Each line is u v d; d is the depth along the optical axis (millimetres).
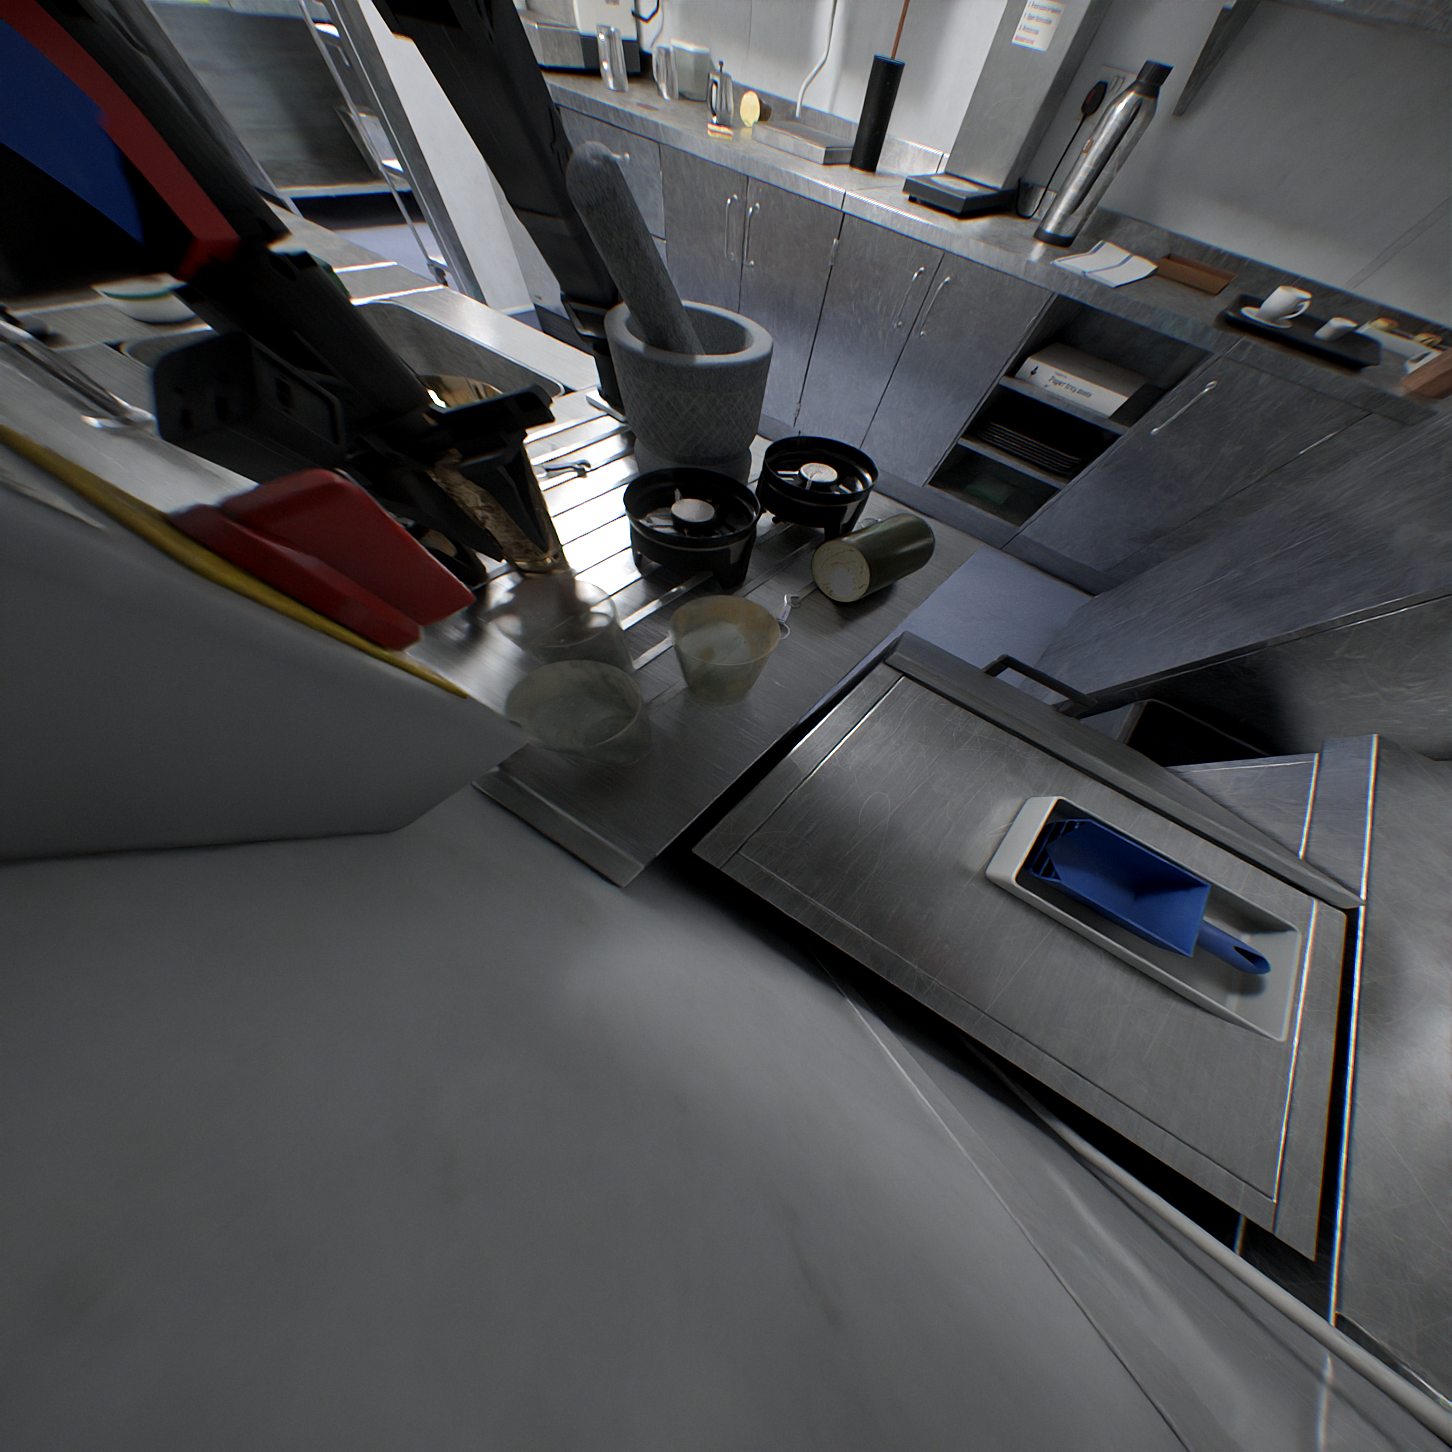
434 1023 73
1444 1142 253
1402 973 300
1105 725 844
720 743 313
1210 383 1073
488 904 121
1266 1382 132
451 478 251
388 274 579
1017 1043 248
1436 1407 129
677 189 1337
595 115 1276
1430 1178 244
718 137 1210
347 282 555
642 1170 70
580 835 217
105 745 52
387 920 90
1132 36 989
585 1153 67
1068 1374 85
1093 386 1237
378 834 121
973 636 1581
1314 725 713
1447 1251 229
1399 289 1073
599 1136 71
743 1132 95
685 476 353
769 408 1819
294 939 72
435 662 313
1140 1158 306
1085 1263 130
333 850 101
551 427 467
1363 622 556
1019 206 1277
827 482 378
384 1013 69
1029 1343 86
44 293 106
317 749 77
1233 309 1065
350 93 2352
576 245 307
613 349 307
